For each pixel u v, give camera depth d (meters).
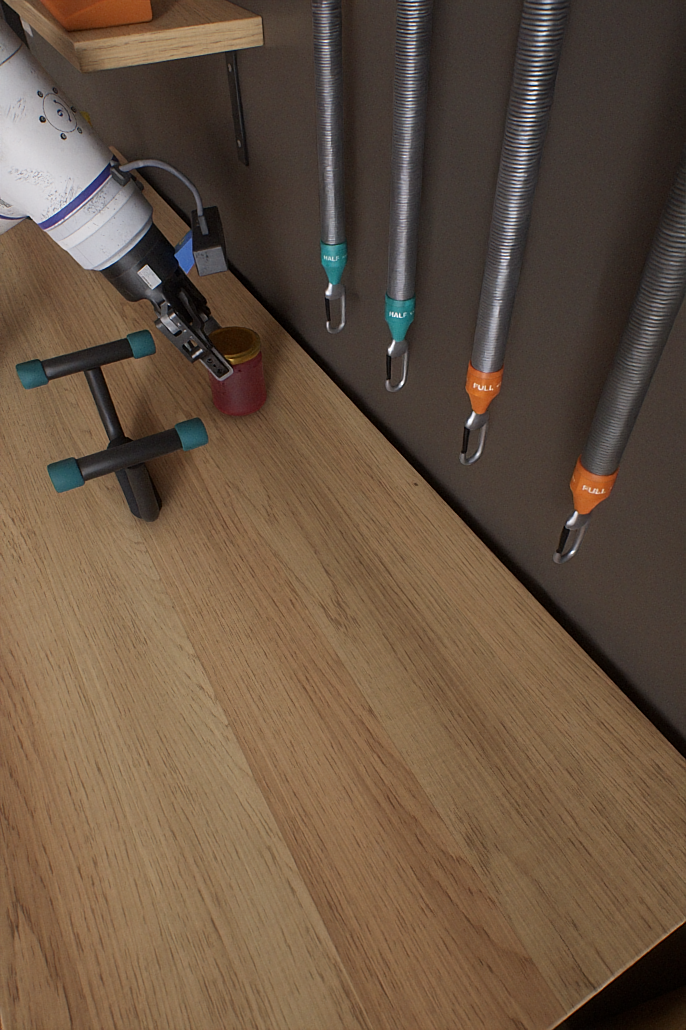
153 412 0.827
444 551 0.669
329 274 0.662
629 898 0.458
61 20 0.671
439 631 0.606
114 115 1.419
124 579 0.651
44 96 0.567
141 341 0.708
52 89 0.576
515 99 0.367
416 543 0.677
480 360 0.488
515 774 0.517
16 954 0.441
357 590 0.638
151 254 0.665
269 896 0.462
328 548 0.674
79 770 0.524
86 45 0.645
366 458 0.764
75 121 0.591
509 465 0.614
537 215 0.468
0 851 0.485
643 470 0.471
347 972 0.432
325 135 0.566
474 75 0.470
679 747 0.552
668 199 0.313
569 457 0.536
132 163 0.611
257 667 0.584
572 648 0.592
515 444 0.594
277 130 0.772
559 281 0.473
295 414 0.820
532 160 0.385
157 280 0.677
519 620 0.613
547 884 0.465
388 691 0.566
